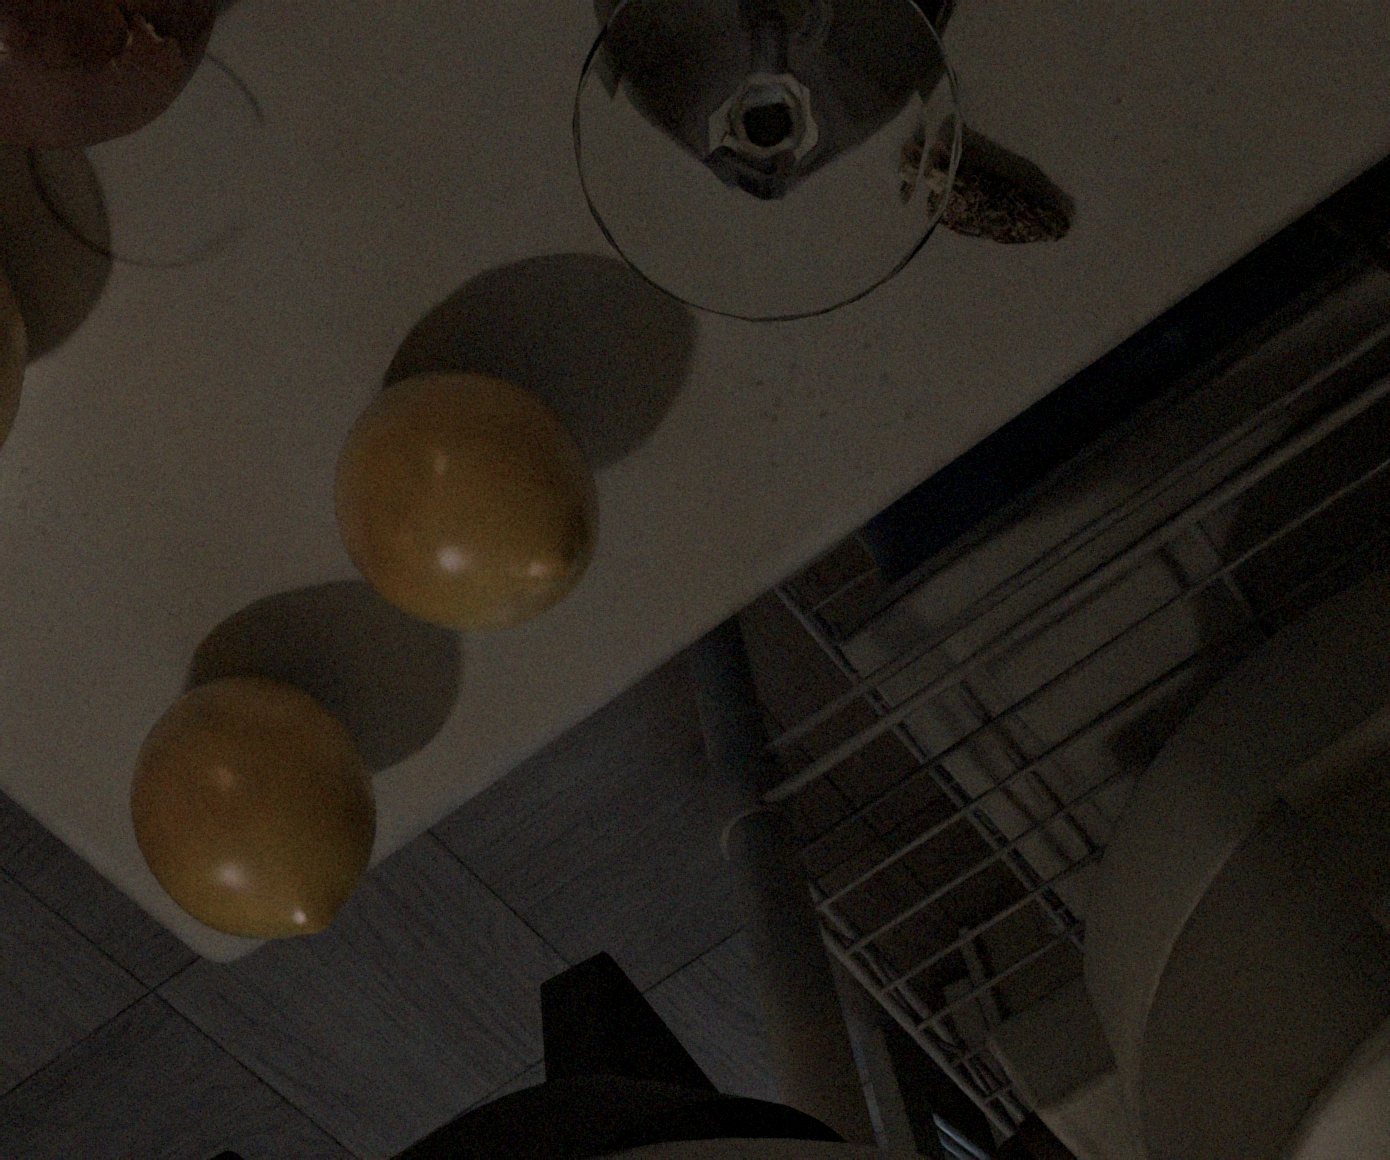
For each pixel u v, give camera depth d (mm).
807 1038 589
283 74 484
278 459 533
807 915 644
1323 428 644
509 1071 1869
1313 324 791
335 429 531
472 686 575
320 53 482
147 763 523
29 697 560
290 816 507
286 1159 1892
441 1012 1825
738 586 569
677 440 544
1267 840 609
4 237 496
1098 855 721
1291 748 620
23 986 1758
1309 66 511
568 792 1720
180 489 534
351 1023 1819
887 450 552
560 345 526
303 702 533
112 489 532
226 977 1778
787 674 1686
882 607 841
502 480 467
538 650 571
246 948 614
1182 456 813
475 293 517
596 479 547
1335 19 506
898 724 1120
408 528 469
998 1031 734
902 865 1800
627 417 539
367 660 567
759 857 669
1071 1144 700
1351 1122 538
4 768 571
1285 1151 552
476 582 471
